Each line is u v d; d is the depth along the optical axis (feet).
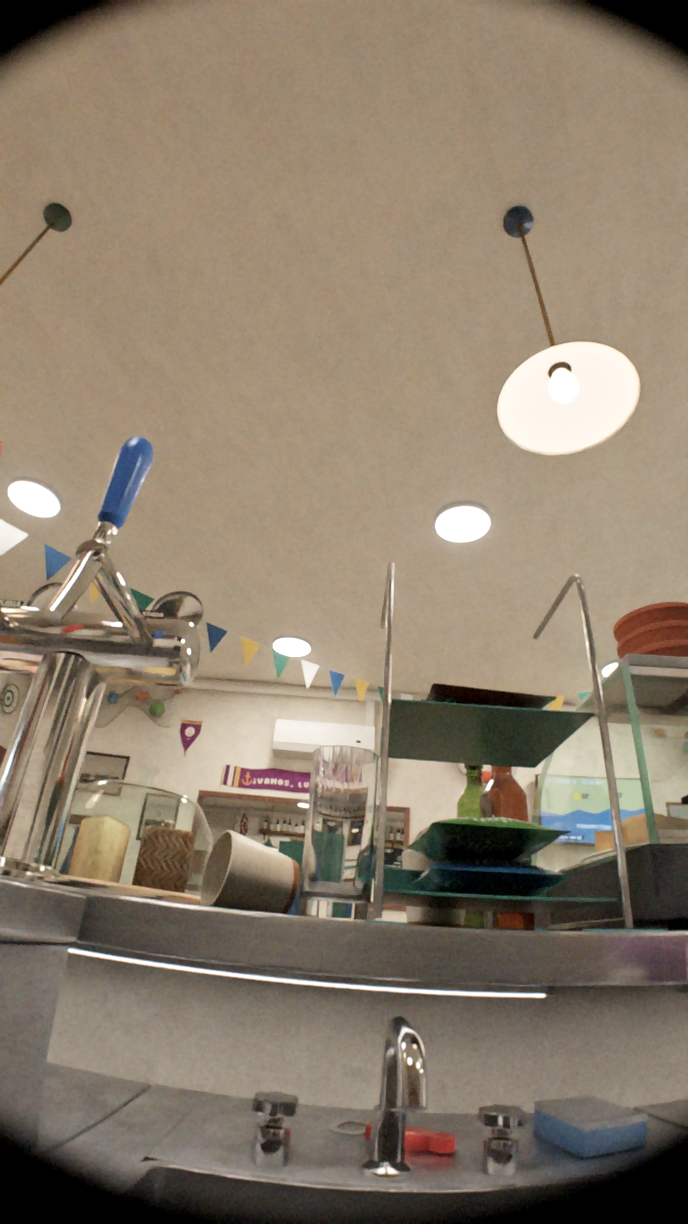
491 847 1.649
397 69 4.287
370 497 9.047
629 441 7.626
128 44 4.121
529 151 4.764
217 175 5.166
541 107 4.425
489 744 2.068
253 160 5.033
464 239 5.556
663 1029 1.879
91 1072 1.758
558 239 5.444
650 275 5.632
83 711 1.995
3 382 7.511
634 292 5.821
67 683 1.987
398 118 4.639
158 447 8.449
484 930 1.348
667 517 8.859
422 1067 0.984
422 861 2.154
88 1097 1.482
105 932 1.329
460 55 4.139
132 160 5.047
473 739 2.032
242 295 6.285
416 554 10.257
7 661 2.094
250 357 6.998
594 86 4.198
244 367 7.132
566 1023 1.910
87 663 2.062
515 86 4.304
